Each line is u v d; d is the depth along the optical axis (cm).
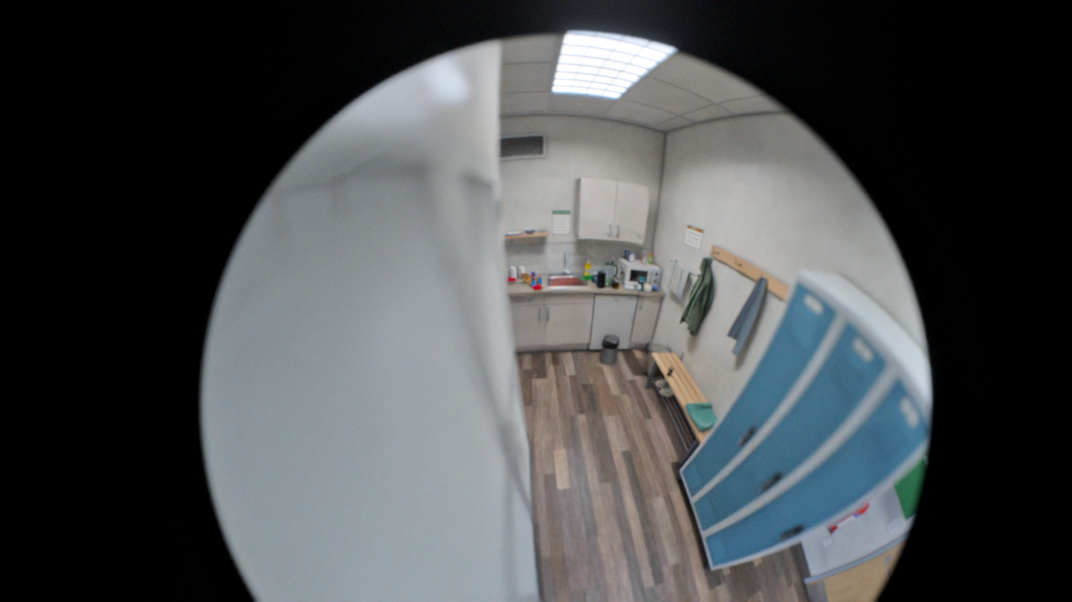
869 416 35.1
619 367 299.1
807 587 96.7
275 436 6.8
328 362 12.1
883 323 28.5
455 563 29.4
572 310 270.1
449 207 30.0
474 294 52.0
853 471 40.8
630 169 184.9
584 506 180.5
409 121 9.9
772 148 49.4
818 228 54.6
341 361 13.0
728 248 138.7
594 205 198.2
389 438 20.3
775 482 85.1
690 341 224.1
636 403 257.5
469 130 28.3
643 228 219.4
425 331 29.5
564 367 296.0
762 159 63.5
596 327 291.0
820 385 59.6
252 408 5.0
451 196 29.6
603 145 161.5
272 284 5.2
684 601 123.1
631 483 194.1
